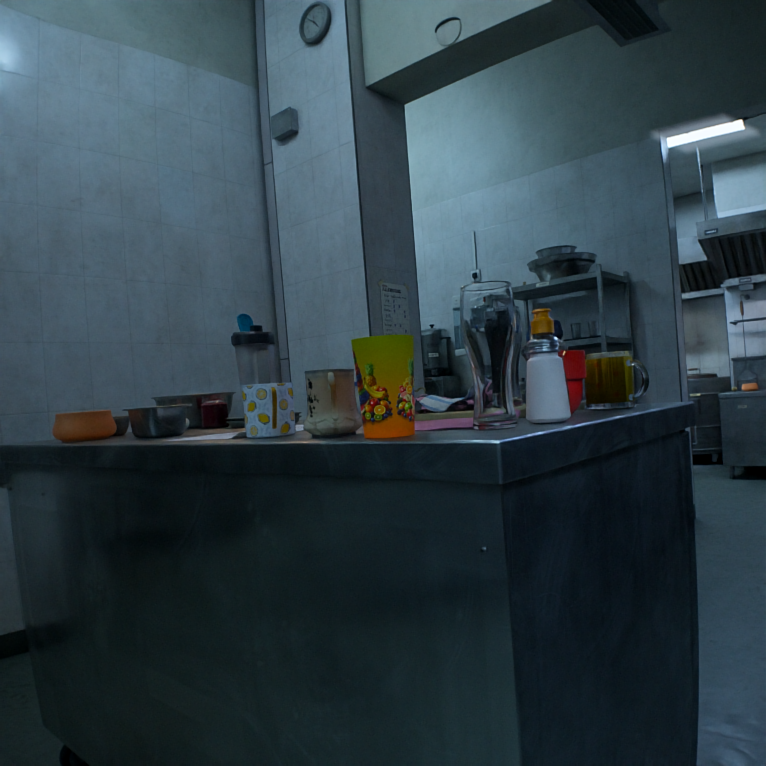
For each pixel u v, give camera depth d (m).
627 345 4.133
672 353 3.952
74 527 1.298
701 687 1.836
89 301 2.780
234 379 3.348
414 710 0.713
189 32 3.207
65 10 2.680
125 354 2.899
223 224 3.343
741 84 3.544
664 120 3.874
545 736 0.667
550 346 0.796
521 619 0.637
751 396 5.217
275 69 3.303
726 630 2.238
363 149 3.004
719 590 2.673
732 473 5.411
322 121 3.097
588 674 0.754
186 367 3.135
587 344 3.862
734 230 5.015
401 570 0.712
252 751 0.931
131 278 2.937
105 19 2.835
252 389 0.965
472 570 0.648
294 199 3.266
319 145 3.121
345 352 3.097
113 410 2.844
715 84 3.645
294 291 3.314
